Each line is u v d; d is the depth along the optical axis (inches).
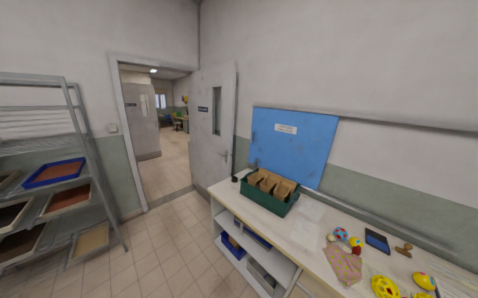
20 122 34.75
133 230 61.13
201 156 79.26
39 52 33.83
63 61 37.74
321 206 37.77
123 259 48.58
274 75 43.05
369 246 25.85
